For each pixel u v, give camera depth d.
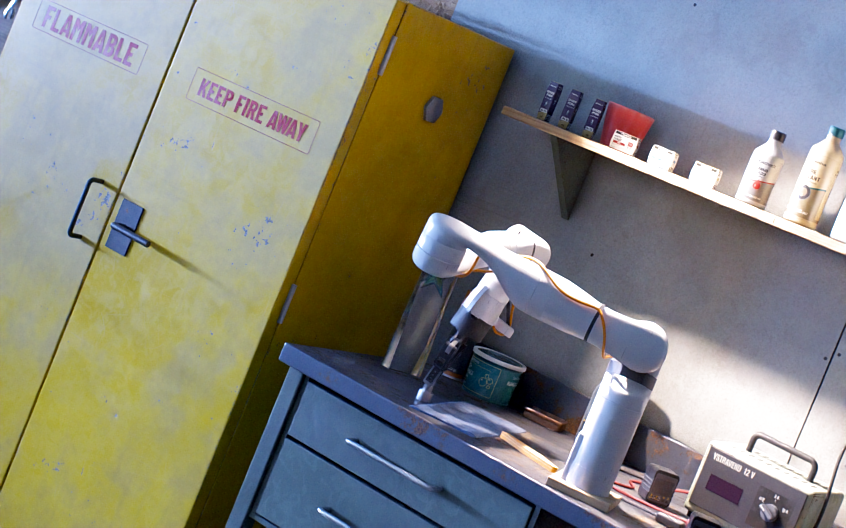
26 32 4.325
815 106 3.737
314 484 3.527
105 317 4.016
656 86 3.949
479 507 3.316
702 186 3.603
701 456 3.709
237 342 3.798
